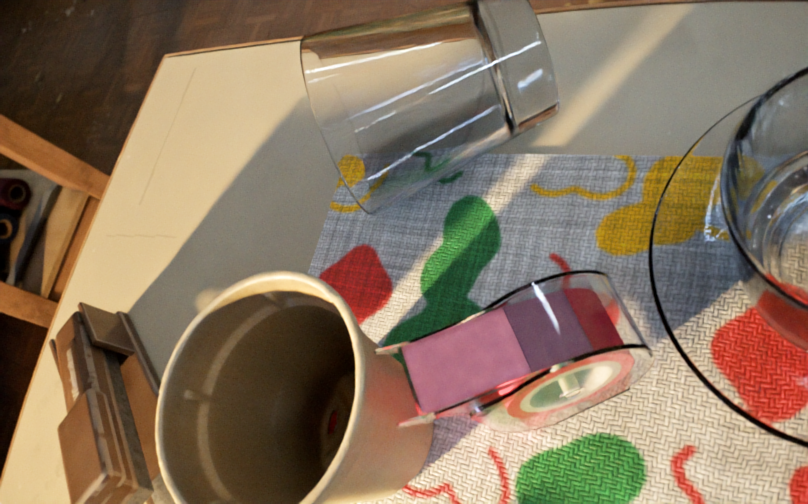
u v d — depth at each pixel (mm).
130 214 444
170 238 413
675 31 291
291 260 354
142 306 402
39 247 1514
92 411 301
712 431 225
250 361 267
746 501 211
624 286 259
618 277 261
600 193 279
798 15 264
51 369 427
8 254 1586
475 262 296
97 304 426
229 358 260
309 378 292
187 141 443
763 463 213
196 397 250
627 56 299
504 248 291
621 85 295
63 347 358
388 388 234
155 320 391
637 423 238
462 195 313
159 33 2065
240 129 419
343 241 340
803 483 204
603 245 269
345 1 1649
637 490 230
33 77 2486
